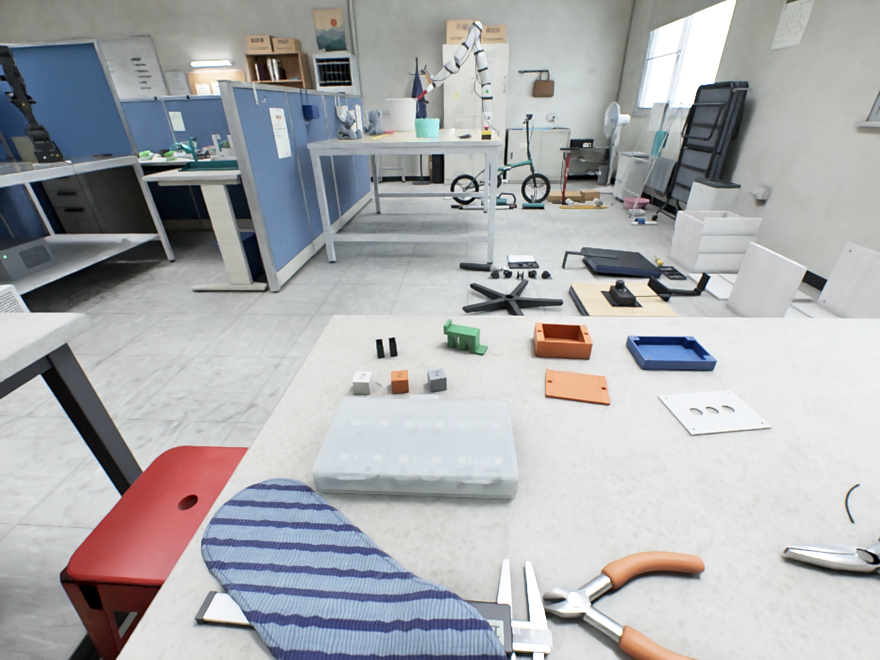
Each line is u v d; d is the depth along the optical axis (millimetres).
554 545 302
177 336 2080
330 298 2463
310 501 337
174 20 5485
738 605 262
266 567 287
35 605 935
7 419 1526
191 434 1439
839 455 372
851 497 331
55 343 628
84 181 3078
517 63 5542
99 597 569
